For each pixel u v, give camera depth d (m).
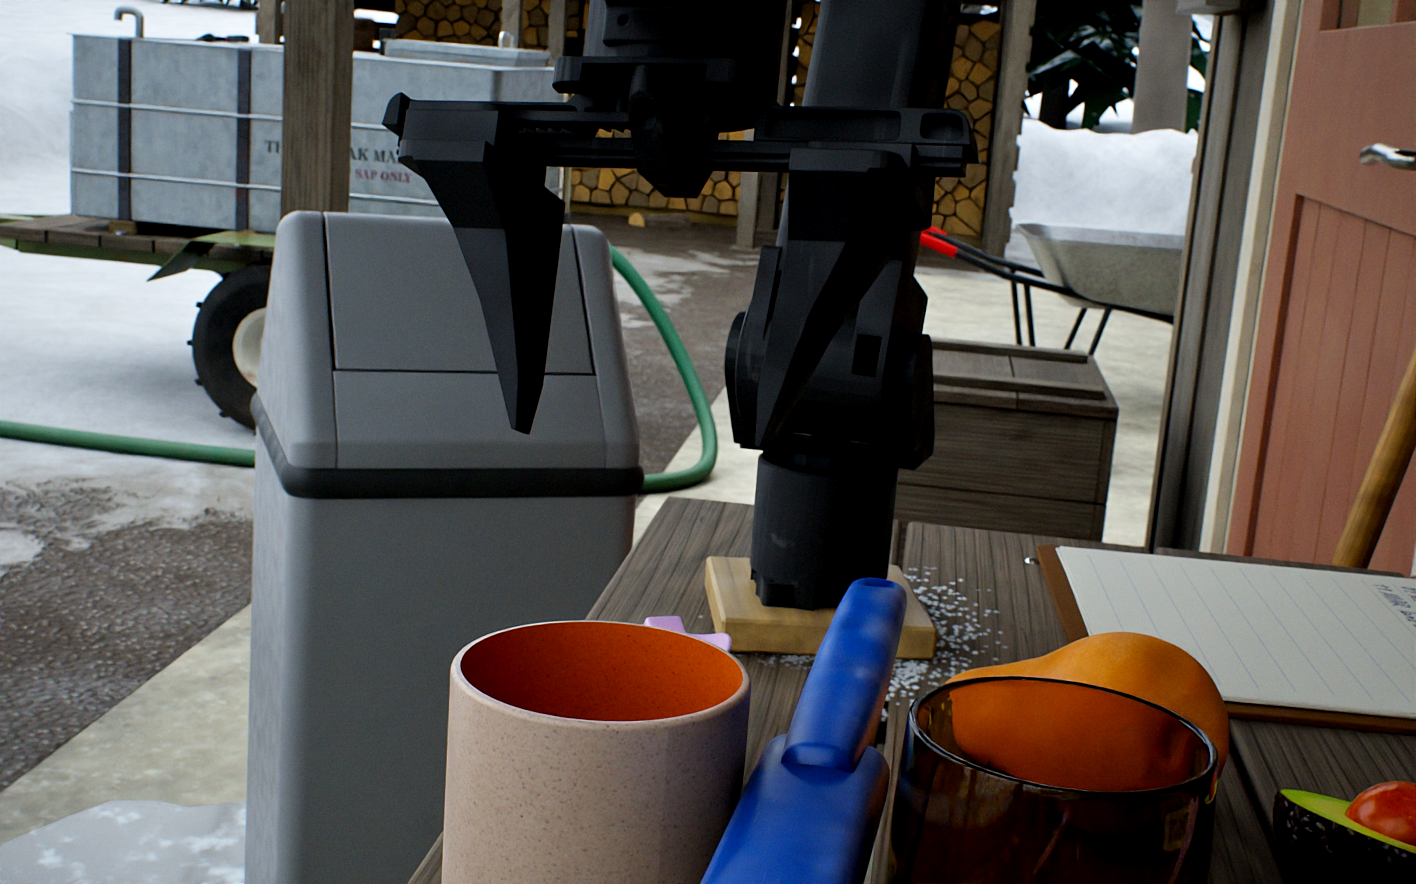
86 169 4.621
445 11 11.533
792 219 0.467
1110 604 0.815
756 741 0.633
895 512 2.647
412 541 1.700
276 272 1.770
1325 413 1.873
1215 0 2.458
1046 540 0.940
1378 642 0.791
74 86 4.584
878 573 0.746
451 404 1.711
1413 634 0.807
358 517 1.676
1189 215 2.964
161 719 2.628
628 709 0.507
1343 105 1.889
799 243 0.470
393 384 1.700
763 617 0.723
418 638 1.725
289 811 1.725
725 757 0.448
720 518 0.931
